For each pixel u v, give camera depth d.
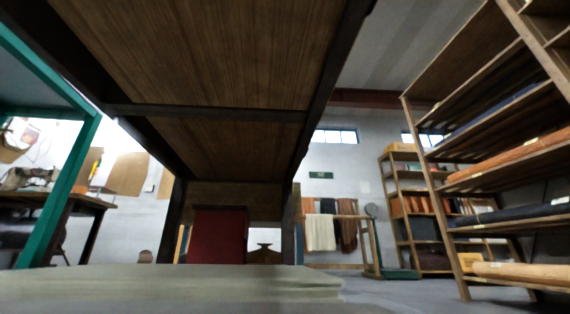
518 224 1.299
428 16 2.654
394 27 2.787
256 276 0.360
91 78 0.610
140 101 0.647
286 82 0.567
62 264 3.114
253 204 1.431
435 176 3.873
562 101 1.305
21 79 0.730
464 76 2.096
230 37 0.450
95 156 3.818
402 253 3.455
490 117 1.455
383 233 3.571
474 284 1.607
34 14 0.456
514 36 1.708
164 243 1.161
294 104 0.650
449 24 2.742
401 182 3.984
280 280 0.329
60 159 3.543
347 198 3.592
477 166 1.573
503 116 1.465
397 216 3.485
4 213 1.960
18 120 2.897
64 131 3.595
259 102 0.644
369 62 3.302
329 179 3.925
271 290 0.321
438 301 1.539
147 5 0.394
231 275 0.370
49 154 3.359
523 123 1.513
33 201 1.968
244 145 0.904
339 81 3.677
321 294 0.326
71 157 0.799
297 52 0.482
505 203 1.857
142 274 0.365
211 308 0.260
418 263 3.018
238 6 0.393
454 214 3.355
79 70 0.570
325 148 4.197
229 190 1.462
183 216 1.372
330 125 4.437
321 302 0.300
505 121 1.494
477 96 1.785
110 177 3.693
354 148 4.236
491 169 1.435
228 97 0.625
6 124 2.753
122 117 0.748
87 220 3.385
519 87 1.664
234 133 0.814
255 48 0.474
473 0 2.481
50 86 0.709
